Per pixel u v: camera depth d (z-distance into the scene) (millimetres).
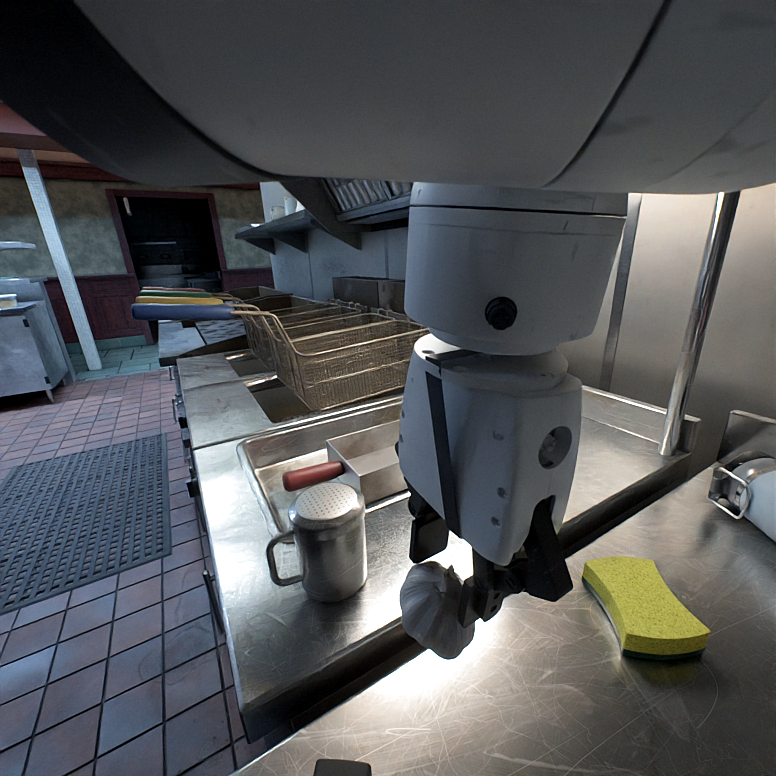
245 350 1427
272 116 58
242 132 62
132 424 3074
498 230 128
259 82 53
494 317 130
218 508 523
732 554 429
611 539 457
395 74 50
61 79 52
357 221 1454
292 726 319
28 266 5076
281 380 1048
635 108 53
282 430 745
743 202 595
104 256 5450
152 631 1344
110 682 1185
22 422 3190
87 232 5284
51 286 5241
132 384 4089
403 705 296
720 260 508
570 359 918
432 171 72
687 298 686
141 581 1559
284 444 743
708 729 275
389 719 288
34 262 5095
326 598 370
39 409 3468
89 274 5420
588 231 128
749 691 297
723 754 261
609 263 143
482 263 134
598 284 143
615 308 798
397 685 310
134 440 2784
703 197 637
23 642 1321
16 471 2419
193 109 58
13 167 4731
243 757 995
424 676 316
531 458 162
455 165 69
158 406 3438
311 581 368
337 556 355
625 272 766
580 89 51
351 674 339
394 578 400
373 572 409
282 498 636
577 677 311
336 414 830
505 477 168
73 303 4410
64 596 1498
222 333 1769
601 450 637
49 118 58
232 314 752
